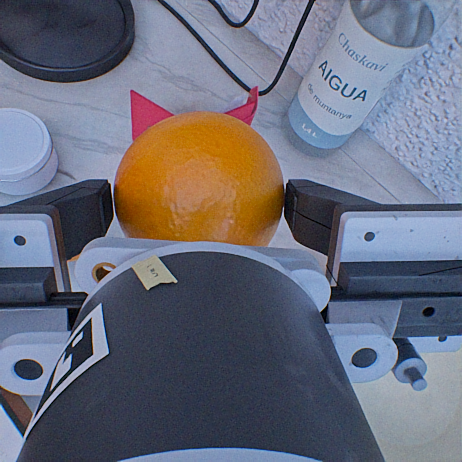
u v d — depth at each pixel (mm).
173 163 152
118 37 527
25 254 105
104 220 163
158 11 575
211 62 563
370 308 104
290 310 69
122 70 530
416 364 114
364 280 106
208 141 155
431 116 495
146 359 53
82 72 497
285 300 71
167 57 551
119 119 504
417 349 129
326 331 77
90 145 485
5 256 105
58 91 501
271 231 172
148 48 550
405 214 110
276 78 533
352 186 538
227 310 62
